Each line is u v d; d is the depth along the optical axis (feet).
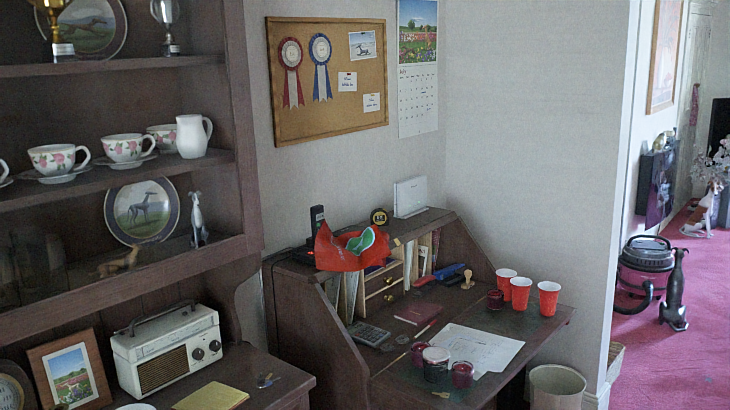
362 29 6.858
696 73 17.219
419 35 7.782
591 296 7.800
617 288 12.756
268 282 6.060
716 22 18.032
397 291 7.108
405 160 8.012
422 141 8.269
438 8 8.014
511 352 5.792
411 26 7.606
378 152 7.512
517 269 8.475
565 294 8.052
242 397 4.500
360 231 6.638
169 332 4.642
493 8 7.757
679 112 15.966
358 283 6.585
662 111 14.591
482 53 8.026
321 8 6.328
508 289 6.882
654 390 8.988
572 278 7.925
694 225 15.806
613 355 9.503
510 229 8.395
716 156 15.562
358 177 7.271
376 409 5.608
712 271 13.457
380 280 6.791
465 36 8.138
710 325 10.937
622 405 8.656
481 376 5.401
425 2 7.750
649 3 12.267
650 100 13.181
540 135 7.746
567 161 7.581
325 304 5.518
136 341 4.508
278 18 5.815
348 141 7.018
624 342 10.468
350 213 7.256
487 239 8.700
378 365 5.660
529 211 8.123
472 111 8.352
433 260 7.828
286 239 6.451
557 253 7.988
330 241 6.245
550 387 8.296
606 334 8.001
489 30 7.873
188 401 4.462
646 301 11.312
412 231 6.838
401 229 6.946
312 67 6.316
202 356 4.871
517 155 8.042
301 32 6.111
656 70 13.297
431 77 8.185
